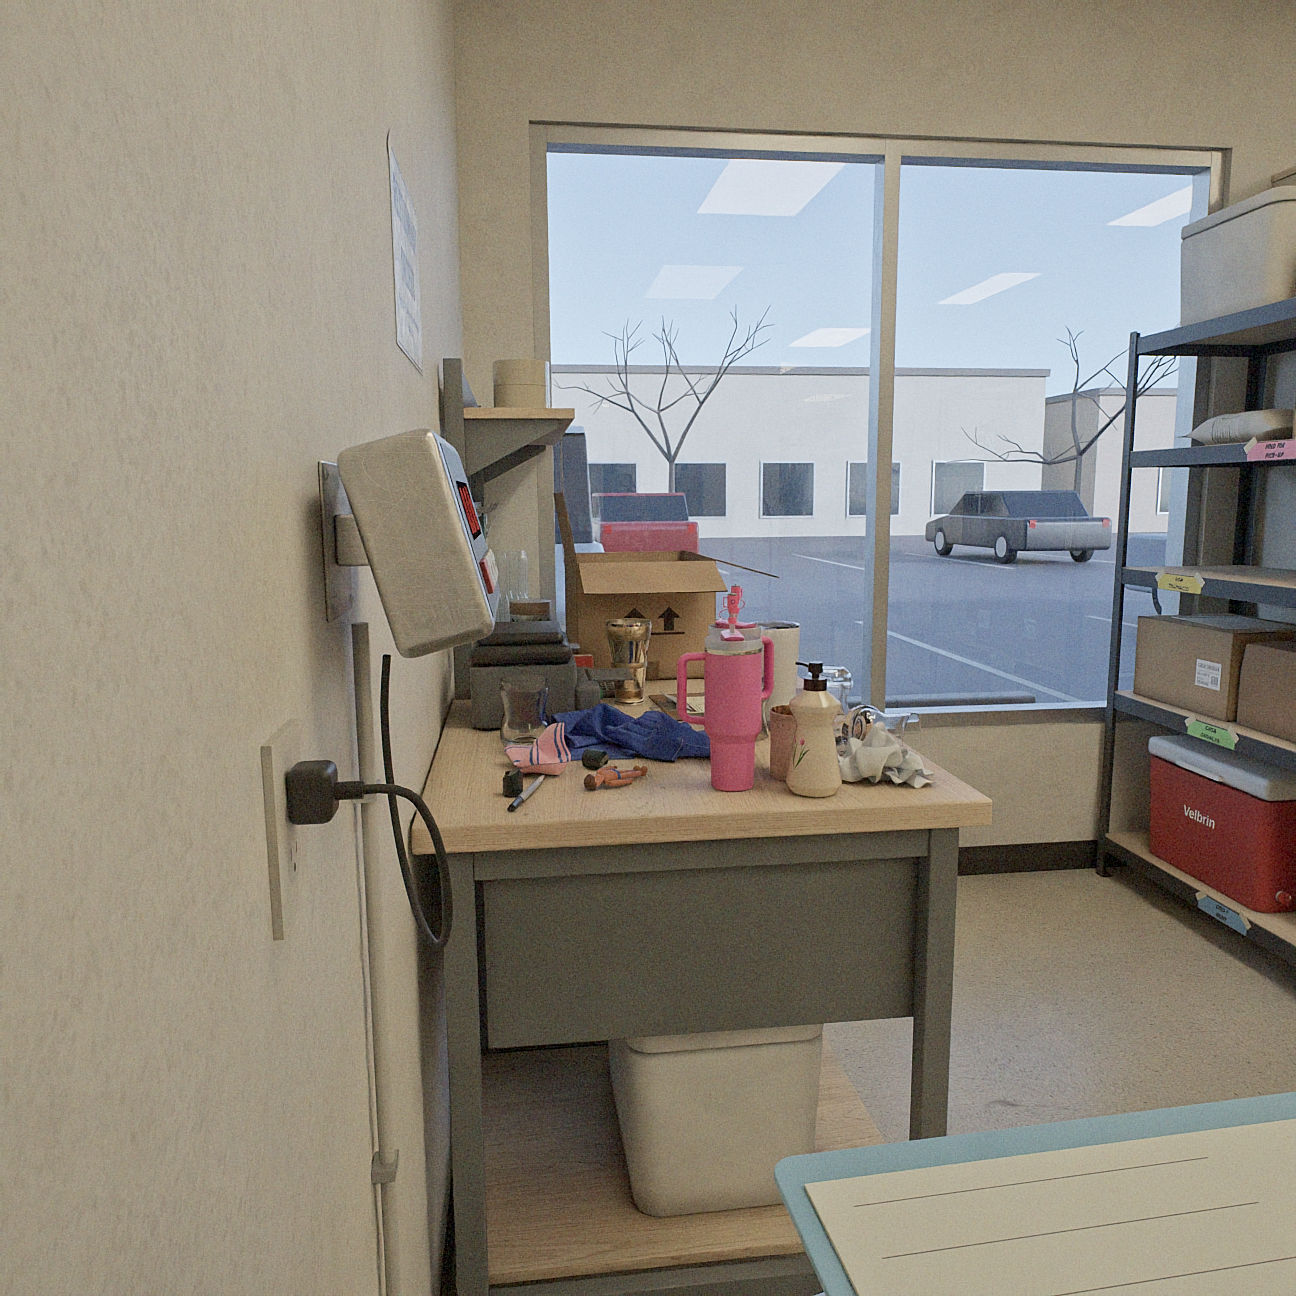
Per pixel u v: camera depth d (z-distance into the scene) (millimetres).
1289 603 2468
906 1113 2048
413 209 1482
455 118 2740
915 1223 281
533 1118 1731
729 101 2871
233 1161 485
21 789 291
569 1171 1594
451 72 2604
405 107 1422
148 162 406
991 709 3299
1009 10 2932
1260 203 2612
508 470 2874
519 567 2990
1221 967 2668
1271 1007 2459
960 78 2943
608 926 1333
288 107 667
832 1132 1687
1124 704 3157
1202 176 3143
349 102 923
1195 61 3024
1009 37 2944
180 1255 410
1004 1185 296
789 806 1276
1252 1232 276
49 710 309
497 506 2719
